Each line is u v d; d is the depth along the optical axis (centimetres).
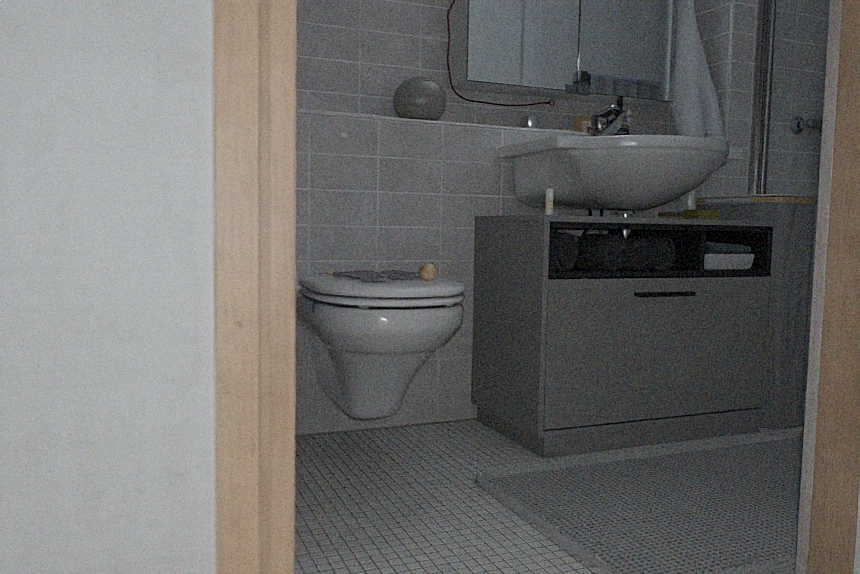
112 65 64.5
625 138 185.8
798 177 269.9
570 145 190.0
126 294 66.5
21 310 63.4
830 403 115.6
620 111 224.6
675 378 203.1
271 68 69.9
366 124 204.8
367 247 207.8
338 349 163.2
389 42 225.4
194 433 69.9
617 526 144.4
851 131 111.6
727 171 256.6
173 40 66.3
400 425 216.2
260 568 73.4
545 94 241.5
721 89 256.6
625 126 223.6
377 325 152.6
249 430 70.8
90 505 66.8
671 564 128.4
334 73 219.6
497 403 207.7
